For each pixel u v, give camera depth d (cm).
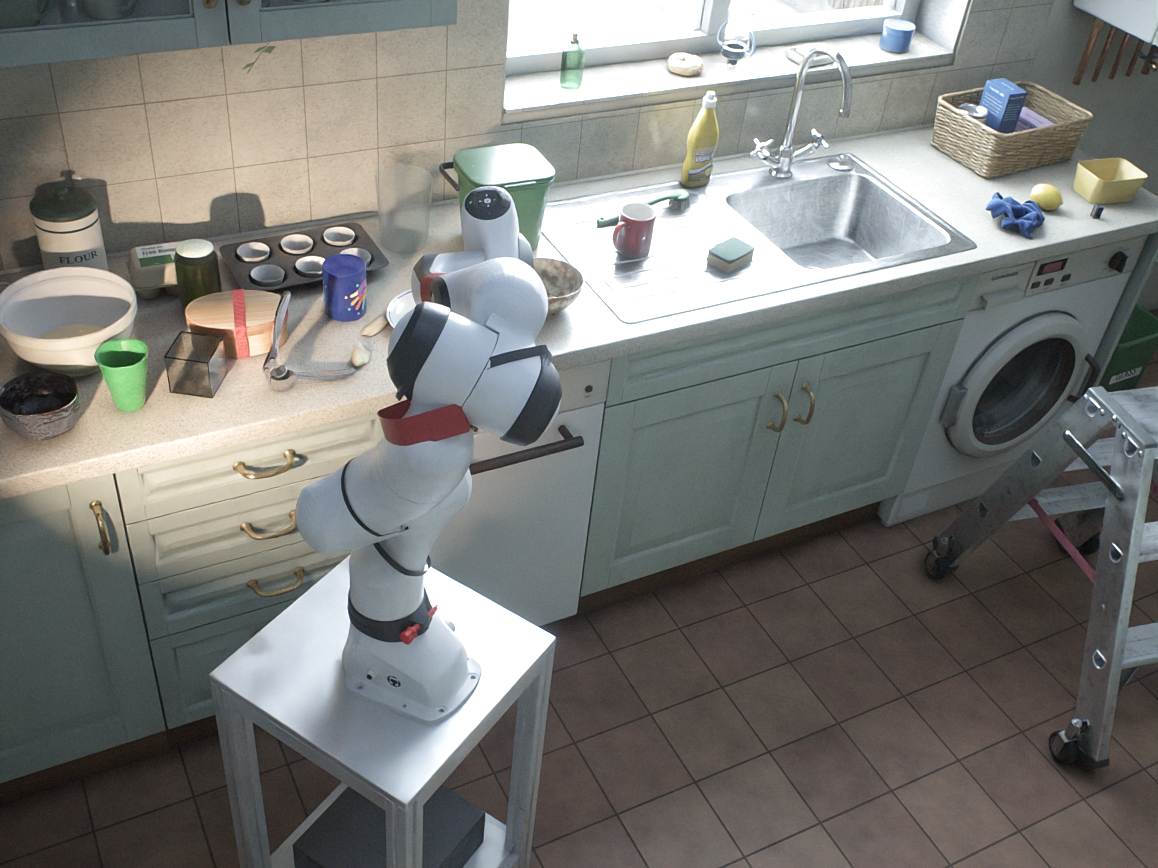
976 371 302.1
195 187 236.2
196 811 246.0
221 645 235.6
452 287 157.2
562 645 289.5
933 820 261.1
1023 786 270.4
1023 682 294.4
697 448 268.3
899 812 261.9
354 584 173.6
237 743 190.5
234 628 233.9
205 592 224.8
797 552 322.5
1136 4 304.7
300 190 247.4
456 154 244.8
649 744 269.5
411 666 177.6
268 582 231.1
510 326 143.2
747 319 244.3
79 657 219.8
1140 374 393.1
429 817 221.6
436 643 180.1
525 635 194.5
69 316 214.0
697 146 275.0
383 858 214.4
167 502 207.6
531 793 218.7
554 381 141.9
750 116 292.2
